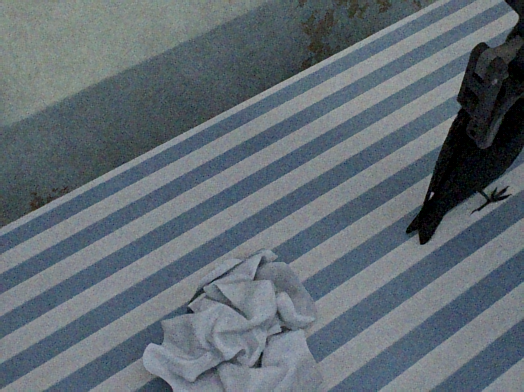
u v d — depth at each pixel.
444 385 0.529
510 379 0.526
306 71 0.834
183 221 0.681
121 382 0.562
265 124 0.772
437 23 0.876
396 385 0.533
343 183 0.694
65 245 0.676
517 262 0.602
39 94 1.033
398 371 0.541
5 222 1.107
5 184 1.073
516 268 0.598
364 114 0.766
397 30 0.874
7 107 1.012
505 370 0.532
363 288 0.601
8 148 1.046
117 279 0.638
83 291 0.633
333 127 0.756
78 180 1.153
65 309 0.621
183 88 1.191
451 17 0.882
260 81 1.293
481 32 0.851
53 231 0.691
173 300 0.614
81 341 0.594
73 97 1.070
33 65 1.004
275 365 0.529
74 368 0.576
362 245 0.635
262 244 0.649
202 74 1.201
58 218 0.704
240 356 0.546
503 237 0.623
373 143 0.731
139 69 1.118
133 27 1.073
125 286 0.632
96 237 0.679
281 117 0.778
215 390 0.540
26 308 0.626
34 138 1.064
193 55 1.170
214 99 1.246
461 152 0.596
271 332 0.560
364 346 0.560
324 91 0.803
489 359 0.540
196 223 0.677
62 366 0.579
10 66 0.984
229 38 1.199
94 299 0.625
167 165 0.742
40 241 0.684
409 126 0.743
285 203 0.683
